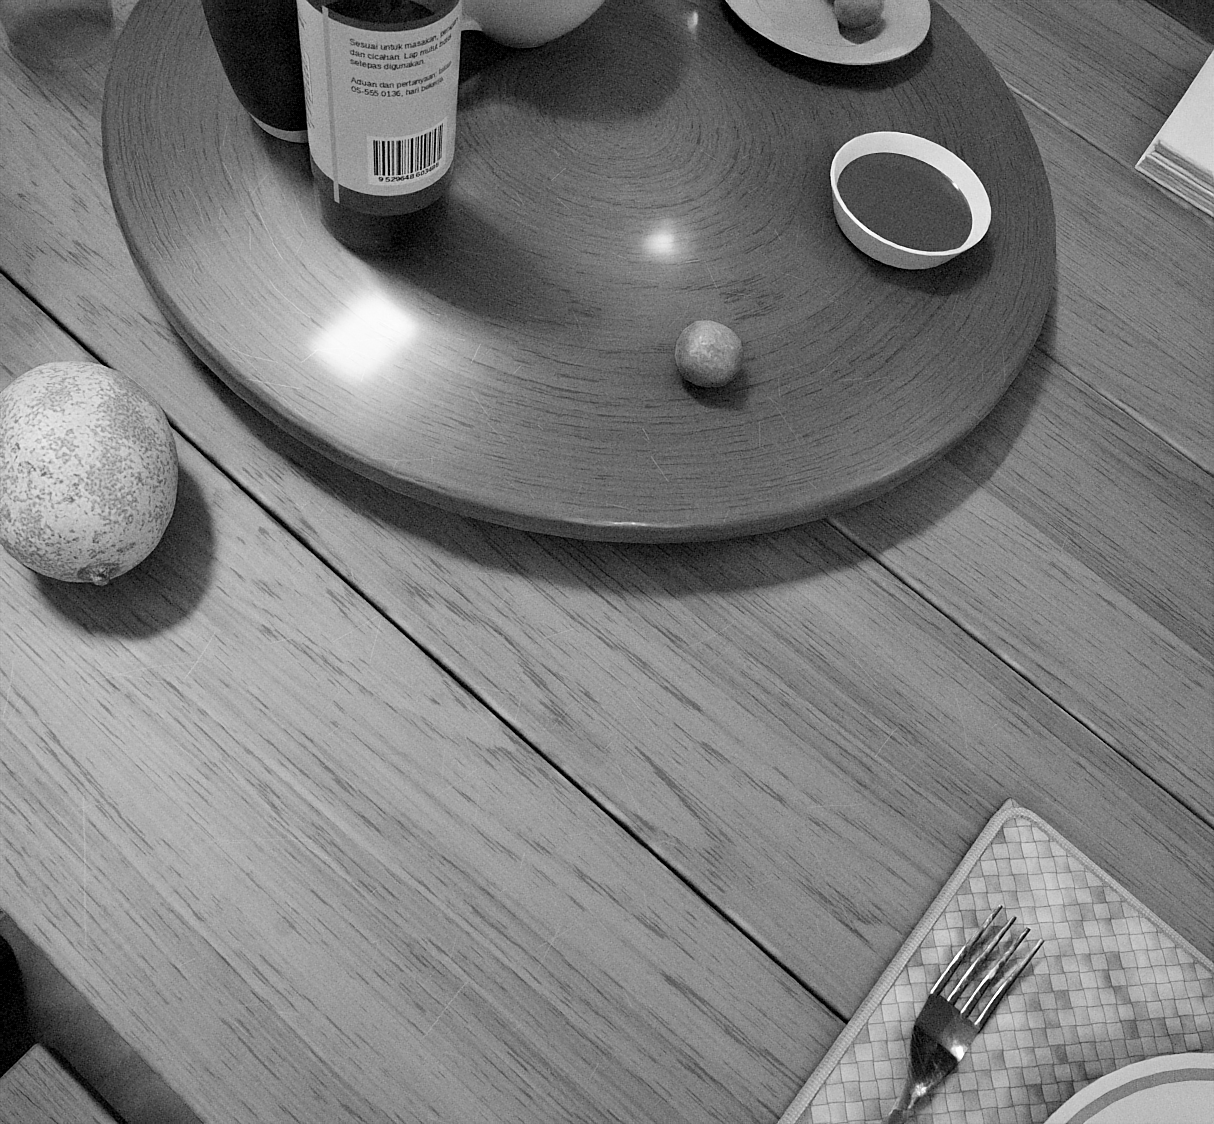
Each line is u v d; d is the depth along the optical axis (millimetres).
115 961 399
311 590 478
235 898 416
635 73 602
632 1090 408
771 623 508
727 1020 425
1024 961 441
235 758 440
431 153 469
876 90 630
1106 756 505
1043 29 758
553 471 476
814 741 484
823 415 514
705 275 542
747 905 447
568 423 489
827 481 498
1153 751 510
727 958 436
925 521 548
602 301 524
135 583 466
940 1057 423
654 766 467
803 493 492
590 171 562
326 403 473
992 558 545
